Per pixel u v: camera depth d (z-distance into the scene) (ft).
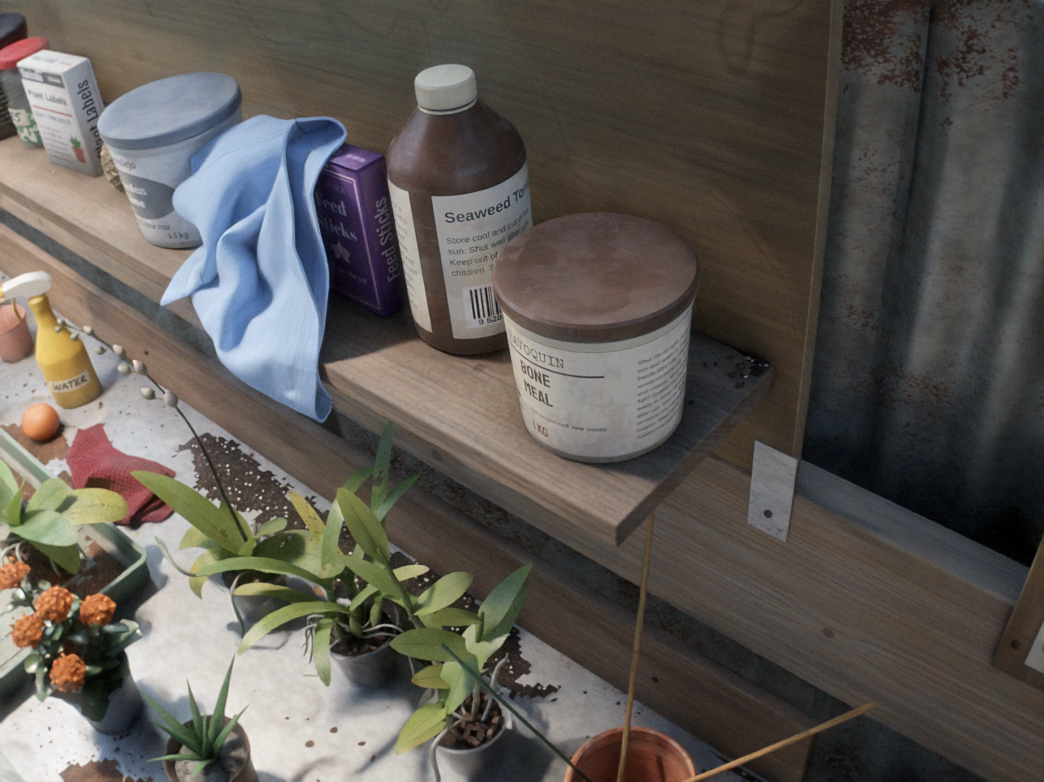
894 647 2.837
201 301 3.004
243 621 4.349
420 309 2.650
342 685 4.063
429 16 2.701
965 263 2.429
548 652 4.097
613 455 2.326
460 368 2.655
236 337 2.886
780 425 2.678
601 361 2.130
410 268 2.581
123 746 3.905
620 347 2.110
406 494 4.216
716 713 3.530
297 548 3.963
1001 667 2.528
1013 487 2.704
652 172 2.493
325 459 4.585
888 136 2.393
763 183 2.282
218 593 4.478
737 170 2.312
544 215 2.852
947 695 2.785
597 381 2.170
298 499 3.974
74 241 5.641
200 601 4.451
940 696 2.809
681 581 3.393
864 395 2.914
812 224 2.252
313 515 3.938
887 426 2.871
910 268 2.540
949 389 2.688
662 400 2.269
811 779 4.162
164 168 3.037
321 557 3.849
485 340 2.645
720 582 3.246
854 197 2.528
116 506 4.486
